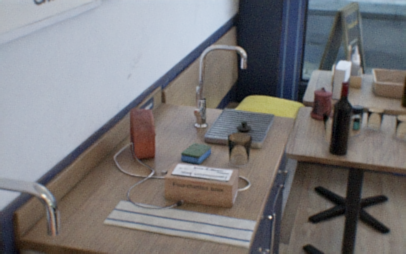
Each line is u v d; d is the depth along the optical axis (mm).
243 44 3906
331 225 3337
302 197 3637
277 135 2119
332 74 3262
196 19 2869
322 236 3227
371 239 3213
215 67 3222
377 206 3557
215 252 1418
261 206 1633
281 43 3852
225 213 1591
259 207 1627
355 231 2759
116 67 1969
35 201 1506
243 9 3828
